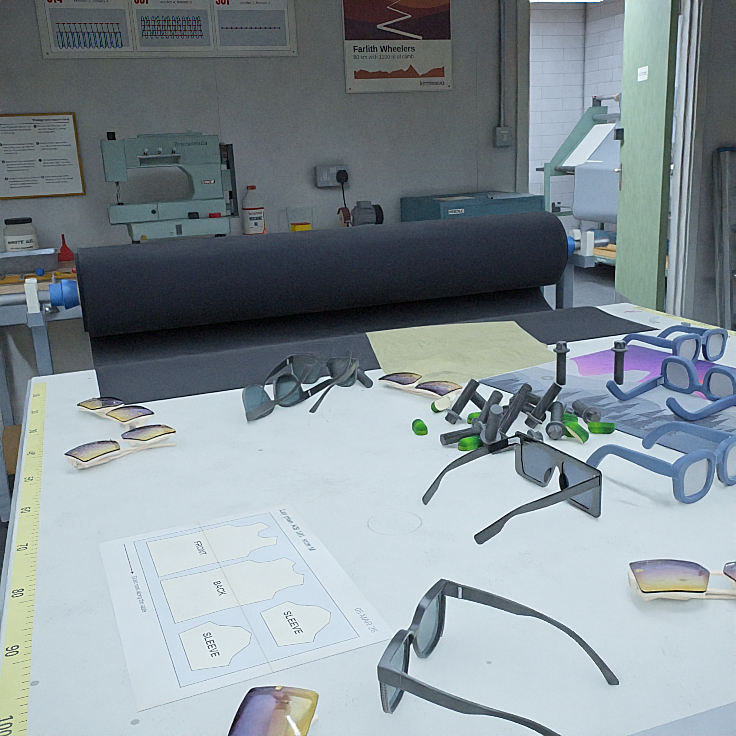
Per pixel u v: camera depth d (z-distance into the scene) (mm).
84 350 3551
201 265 1692
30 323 1644
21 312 2804
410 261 1836
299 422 1231
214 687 641
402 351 1599
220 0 3404
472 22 3792
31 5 3189
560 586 760
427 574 791
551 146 7989
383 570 802
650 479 979
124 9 3293
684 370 1263
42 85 3264
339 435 1170
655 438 1054
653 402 1239
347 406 1294
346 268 1790
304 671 656
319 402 1272
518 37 3869
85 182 3398
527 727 584
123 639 709
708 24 4196
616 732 576
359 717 601
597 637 682
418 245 1843
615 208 6651
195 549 859
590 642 676
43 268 3020
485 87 3887
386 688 581
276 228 3708
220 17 3419
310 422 1229
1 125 3239
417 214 3704
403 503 945
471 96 3874
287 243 1766
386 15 3646
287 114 3608
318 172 3667
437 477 946
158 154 3052
